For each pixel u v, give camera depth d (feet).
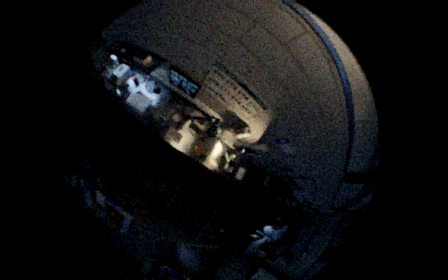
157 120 4.101
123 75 2.925
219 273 7.981
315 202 8.856
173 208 6.871
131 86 3.472
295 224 16.875
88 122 3.585
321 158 2.755
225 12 0.690
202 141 5.058
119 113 5.295
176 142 4.516
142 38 1.514
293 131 2.867
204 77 2.911
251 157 6.315
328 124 1.609
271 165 6.682
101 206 2.537
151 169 6.432
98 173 3.817
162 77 3.603
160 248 5.644
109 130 4.906
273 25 0.643
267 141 4.417
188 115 3.294
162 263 5.101
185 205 7.301
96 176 3.667
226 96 3.272
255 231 6.419
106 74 2.358
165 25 1.107
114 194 4.359
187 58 2.339
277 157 5.155
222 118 4.813
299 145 3.199
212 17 0.875
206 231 7.855
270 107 2.678
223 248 8.524
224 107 3.957
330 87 0.912
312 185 5.266
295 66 1.199
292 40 0.730
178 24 1.118
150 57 2.266
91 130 3.865
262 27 0.803
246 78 2.250
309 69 1.021
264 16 0.525
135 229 5.032
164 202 6.625
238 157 6.023
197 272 6.593
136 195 5.702
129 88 3.432
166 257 5.605
